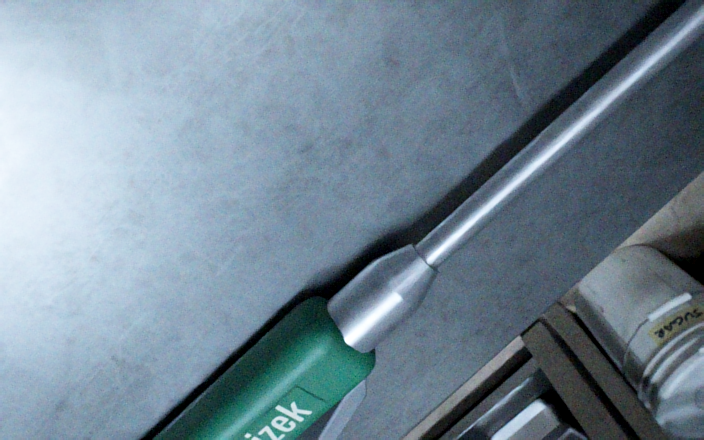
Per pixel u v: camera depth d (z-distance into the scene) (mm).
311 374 197
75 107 163
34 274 186
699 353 1212
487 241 219
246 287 206
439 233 195
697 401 1292
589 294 1491
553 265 232
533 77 190
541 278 235
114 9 153
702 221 1517
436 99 186
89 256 187
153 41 159
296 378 197
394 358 239
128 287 195
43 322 195
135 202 181
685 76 202
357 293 197
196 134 175
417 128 190
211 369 220
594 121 183
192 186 183
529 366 1523
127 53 159
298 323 201
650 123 209
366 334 197
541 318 1564
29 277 186
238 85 170
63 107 163
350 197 197
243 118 175
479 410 1565
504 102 192
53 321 195
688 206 1480
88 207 179
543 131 188
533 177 188
